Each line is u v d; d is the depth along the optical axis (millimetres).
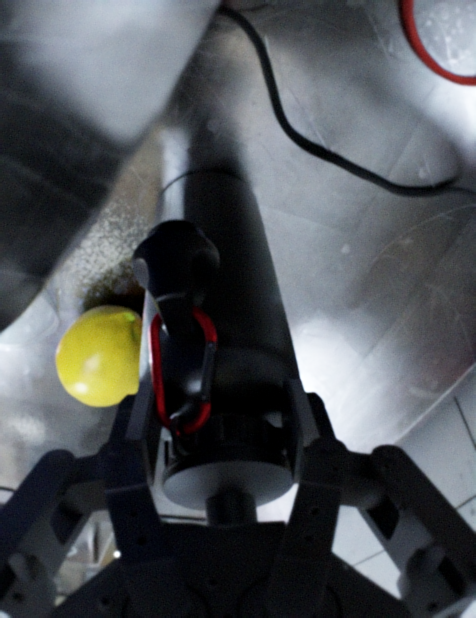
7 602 72
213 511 143
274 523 100
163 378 166
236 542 93
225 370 161
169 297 147
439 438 338
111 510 94
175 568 77
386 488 110
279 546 92
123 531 88
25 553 86
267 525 99
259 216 267
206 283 177
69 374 307
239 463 140
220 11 189
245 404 163
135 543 85
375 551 364
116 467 115
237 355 163
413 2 195
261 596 77
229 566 86
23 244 56
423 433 358
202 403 149
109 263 318
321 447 123
